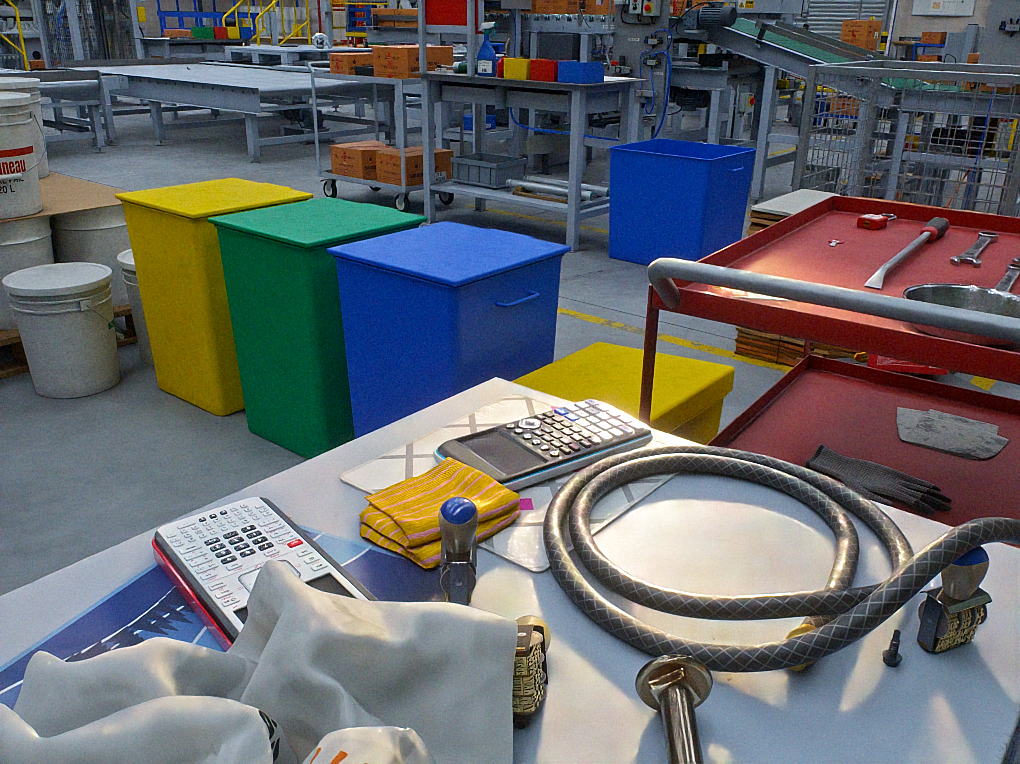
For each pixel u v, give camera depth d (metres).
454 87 4.960
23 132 2.831
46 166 3.572
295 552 0.592
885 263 1.268
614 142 6.362
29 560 1.984
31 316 2.687
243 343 2.472
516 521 0.664
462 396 0.884
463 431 0.805
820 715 0.487
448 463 0.716
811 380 1.774
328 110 11.163
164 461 2.430
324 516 0.670
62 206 3.049
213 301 2.555
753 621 0.562
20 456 2.442
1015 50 4.680
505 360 2.085
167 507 2.206
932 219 1.527
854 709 0.491
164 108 9.441
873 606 0.483
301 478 0.723
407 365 2.048
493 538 0.642
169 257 2.580
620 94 6.098
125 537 2.077
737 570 0.613
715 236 4.304
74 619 0.549
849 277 1.269
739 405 2.850
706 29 5.798
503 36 6.668
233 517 0.632
